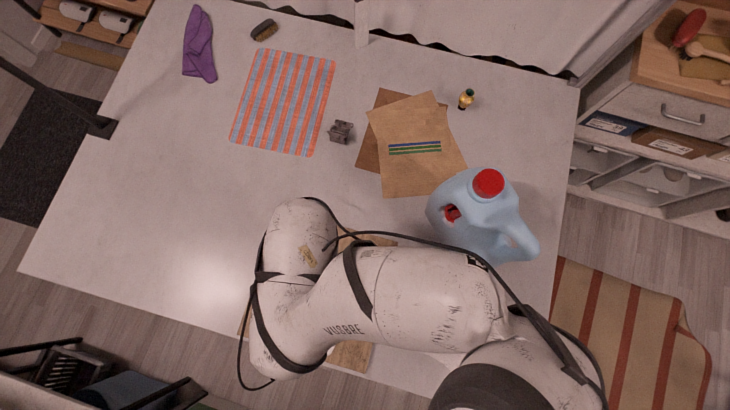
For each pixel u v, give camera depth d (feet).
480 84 3.322
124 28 5.785
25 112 5.956
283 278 1.582
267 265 1.634
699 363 4.958
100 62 6.002
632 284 5.230
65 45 6.088
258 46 3.433
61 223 3.001
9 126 5.909
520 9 2.846
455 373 0.929
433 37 3.365
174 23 3.502
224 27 3.488
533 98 3.284
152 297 2.848
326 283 1.362
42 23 5.949
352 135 3.196
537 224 2.988
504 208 2.137
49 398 3.400
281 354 1.491
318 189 3.070
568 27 2.869
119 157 3.149
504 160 3.132
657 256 5.342
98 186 3.083
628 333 5.060
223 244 2.953
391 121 3.217
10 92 6.068
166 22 3.505
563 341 1.113
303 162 3.133
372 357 2.732
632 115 3.359
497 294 1.092
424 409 4.834
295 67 3.366
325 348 1.525
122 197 3.057
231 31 3.477
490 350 1.009
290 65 3.372
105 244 2.956
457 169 3.107
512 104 3.269
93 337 5.077
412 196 3.050
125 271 2.900
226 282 2.876
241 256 2.928
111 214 3.020
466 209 2.149
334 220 1.704
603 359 4.975
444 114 3.232
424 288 1.105
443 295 1.068
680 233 5.429
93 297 5.216
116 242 2.960
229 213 3.019
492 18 2.949
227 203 3.041
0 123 5.923
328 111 3.257
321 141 3.182
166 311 2.821
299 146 3.164
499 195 2.161
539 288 2.857
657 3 2.394
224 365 4.980
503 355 0.960
